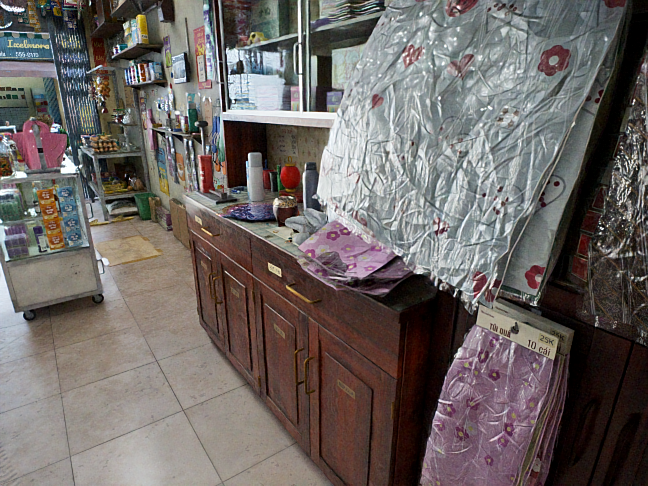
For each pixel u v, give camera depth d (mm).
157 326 2480
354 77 816
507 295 790
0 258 2312
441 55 658
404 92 704
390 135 718
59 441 1625
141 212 4682
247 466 1518
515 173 551
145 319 2560
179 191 3910
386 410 1019
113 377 2015
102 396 1882
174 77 3148
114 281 3108
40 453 1567
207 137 3023
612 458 647
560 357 688
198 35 2773
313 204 1554
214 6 1911
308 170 1528
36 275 2452
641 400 628
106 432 1674
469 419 756
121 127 5551
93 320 2547
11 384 1957
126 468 1506
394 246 765
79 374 2035
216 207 1800
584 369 694
